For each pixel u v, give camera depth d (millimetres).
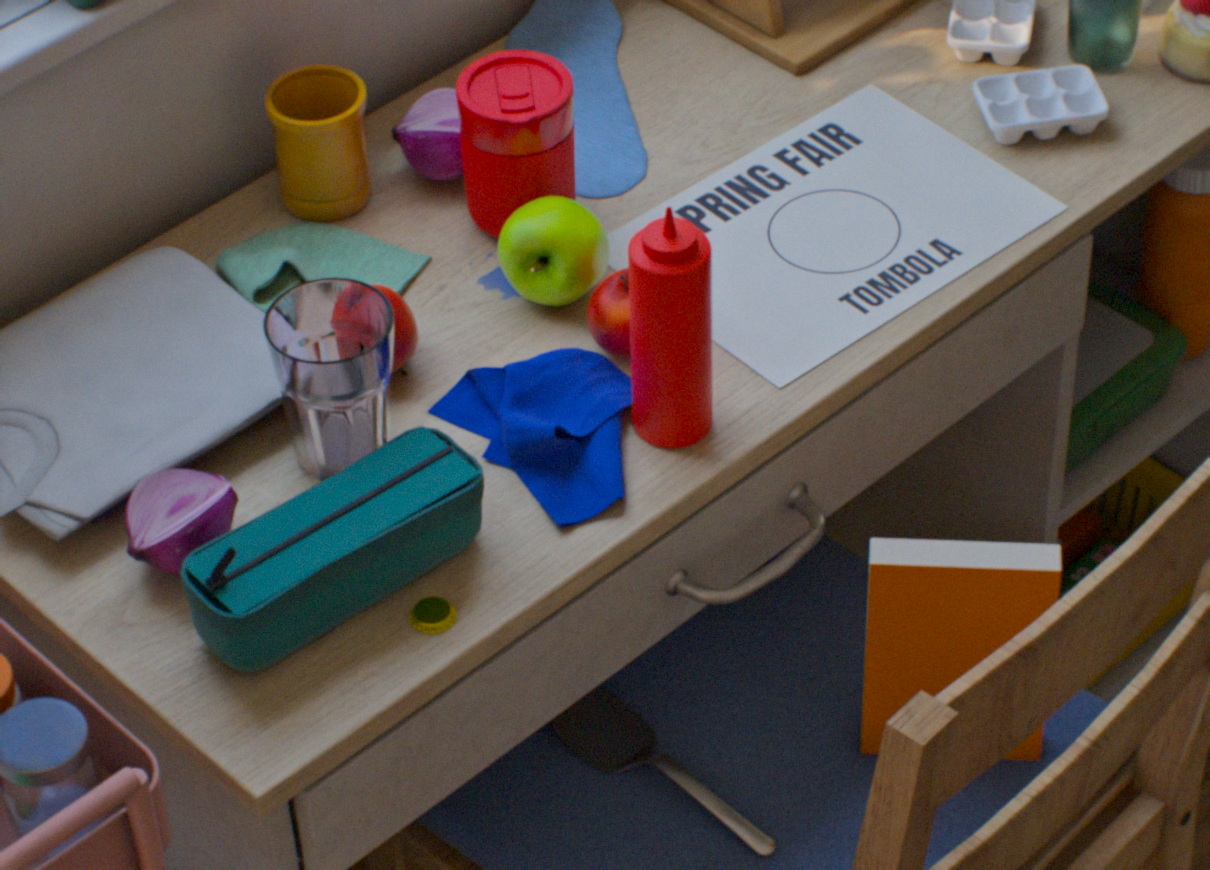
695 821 2141
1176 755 2154
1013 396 2436
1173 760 2160
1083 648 1778
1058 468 2454
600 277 2154
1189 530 1816
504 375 2087
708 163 2291
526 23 2427
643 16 2433
